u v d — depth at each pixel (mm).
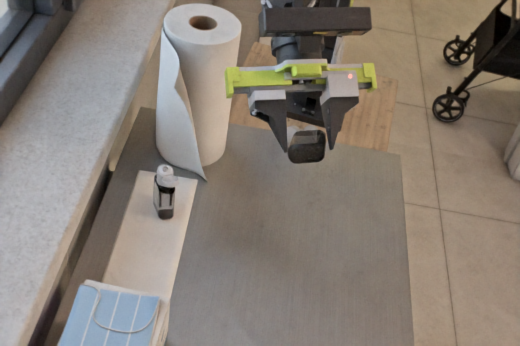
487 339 1896
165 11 1140
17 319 656
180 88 840
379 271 915
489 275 2082
